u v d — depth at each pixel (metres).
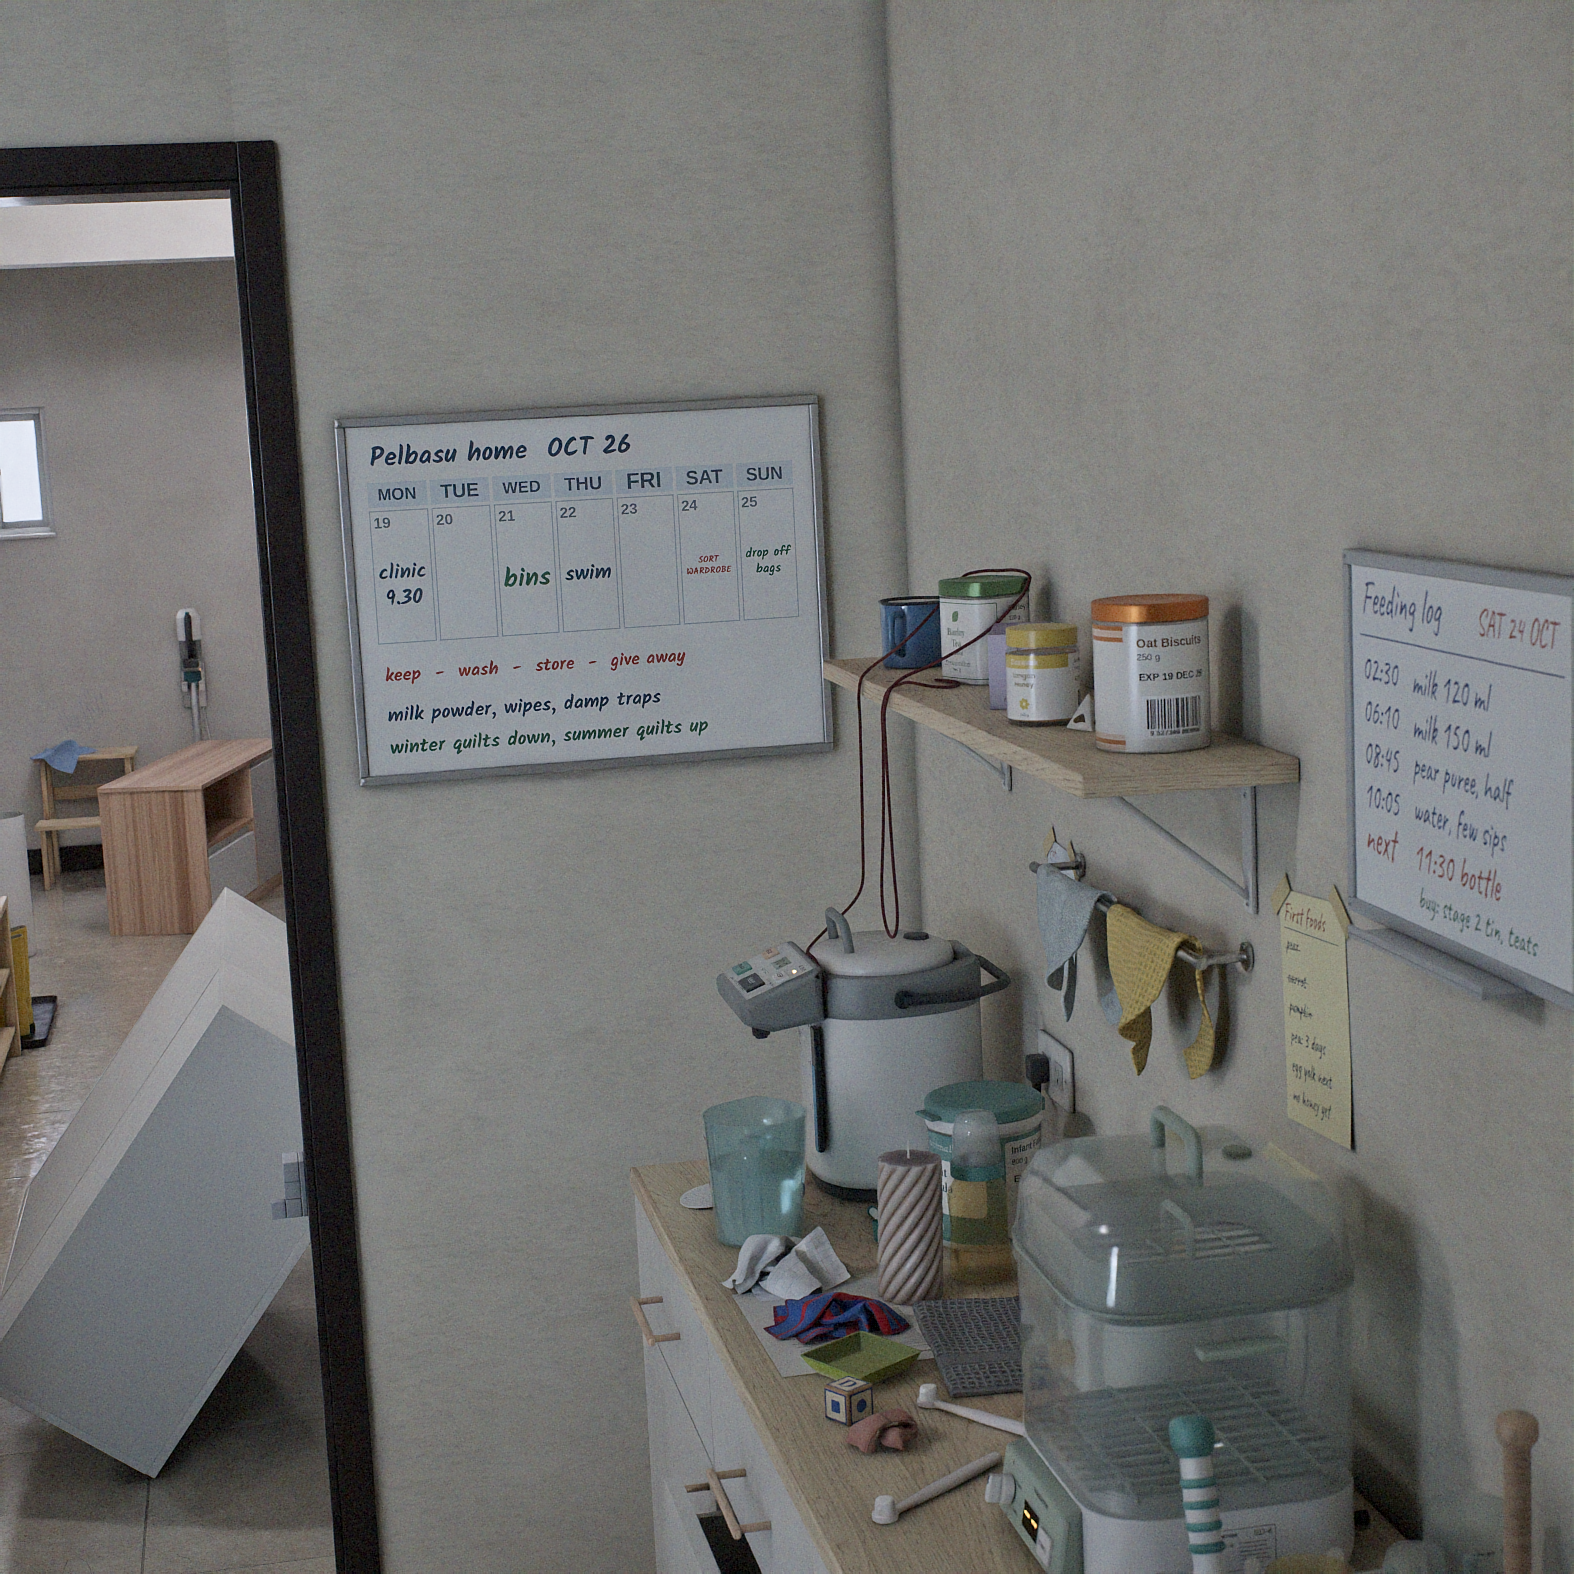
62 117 3.408
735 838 3.713
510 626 3.598
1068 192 2.882
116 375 10.528
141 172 3.425
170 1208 4.575
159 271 10.506
